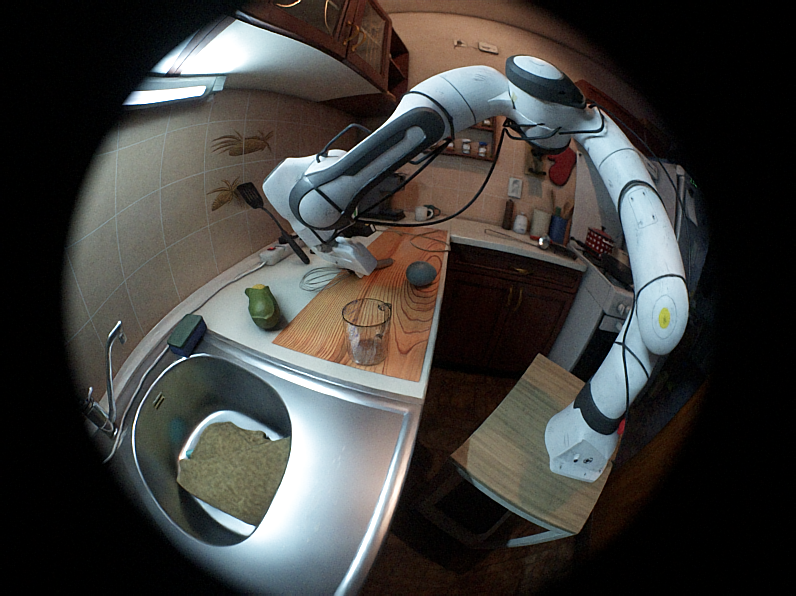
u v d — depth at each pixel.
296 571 0.067
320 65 0.341
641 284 0.127
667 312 0.077
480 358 1.299
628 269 0.685
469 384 1.333
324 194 0.286
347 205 0.311
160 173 0.234
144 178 0.184
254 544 0.085
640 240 0.131
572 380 0.434
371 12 0.227
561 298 0.977
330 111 0.828
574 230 1.033
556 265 0.909
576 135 0.181
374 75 0.503
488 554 0.394
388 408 0.288
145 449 0.119
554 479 0.235
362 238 0.873
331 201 0.294
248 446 0.292
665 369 0.740
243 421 0.374
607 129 0.112
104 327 0.132
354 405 0.292
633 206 0.131
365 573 0.085
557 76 0.096
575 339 0.903
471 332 1.226
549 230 1.104
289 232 0.839
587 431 0.224
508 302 1.075
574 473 0.221
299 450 0.225
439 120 0.240
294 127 0.659
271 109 0.504
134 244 0.224
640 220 0.123
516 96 0.185
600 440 0.200
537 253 0.896
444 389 1.306
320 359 0.354
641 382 0.147
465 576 0.284
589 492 0.162
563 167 0.916
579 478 0.207
